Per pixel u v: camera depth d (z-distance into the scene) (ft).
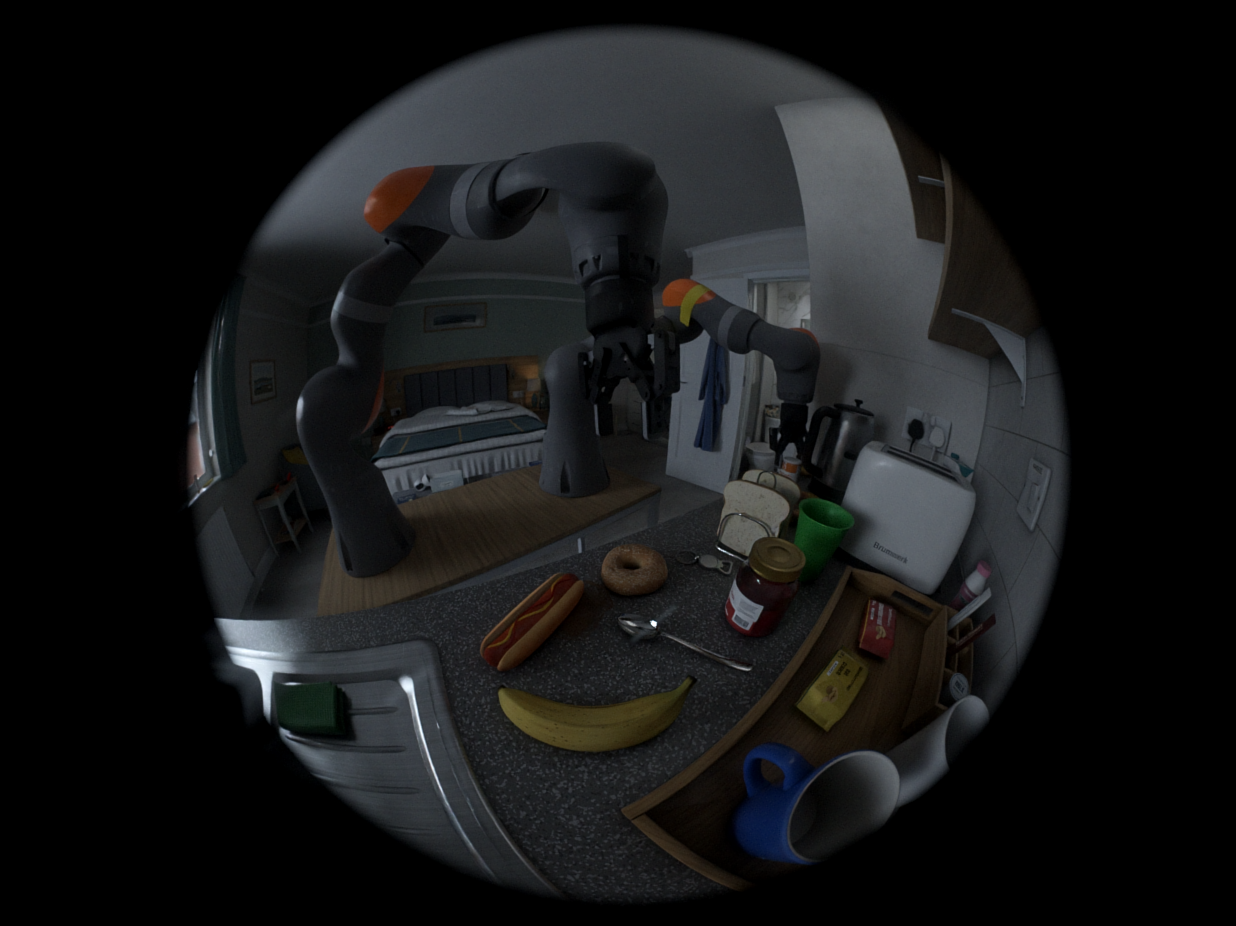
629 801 0.294
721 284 6.654
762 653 0.730
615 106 1.424
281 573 2.366
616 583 1.006
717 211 4.619
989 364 0.654
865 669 0.479
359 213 1.915
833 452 1.716
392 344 7.674
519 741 0.430
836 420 1.686
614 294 0.768
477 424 7.600
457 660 0.633
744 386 7.325
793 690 0.544
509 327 10.545
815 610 0.872
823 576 1.057
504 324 10.362
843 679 0.478
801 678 0.578
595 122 1.804
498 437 6.125
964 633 0.316
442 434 6.128
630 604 0.981
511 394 11.585
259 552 1.892
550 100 1.127
